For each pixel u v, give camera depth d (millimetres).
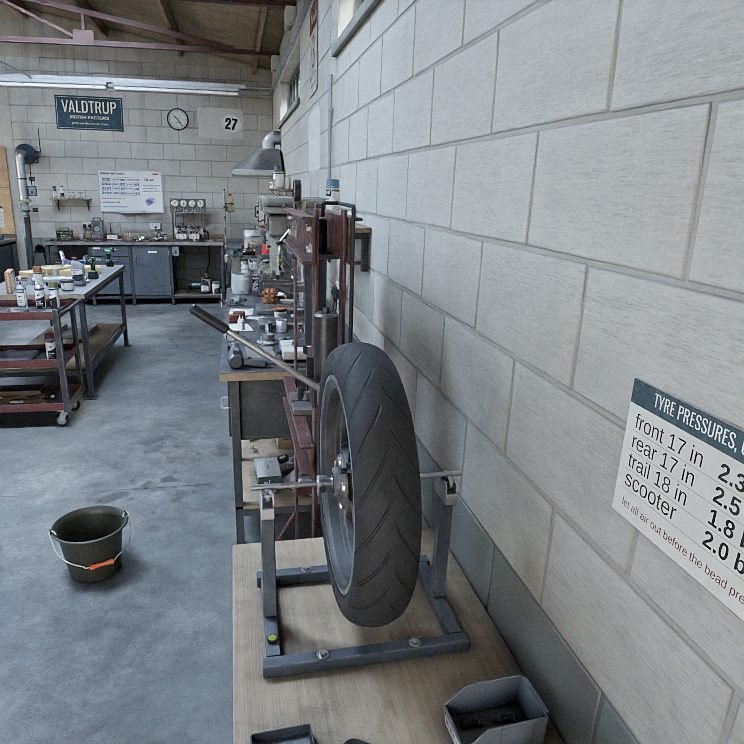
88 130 8217
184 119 8422
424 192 1800
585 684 1010
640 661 864
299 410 2060
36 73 7868
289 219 2246
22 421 4273
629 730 896
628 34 840
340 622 1369
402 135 2010
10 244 8434
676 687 789
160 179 8600
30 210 8117
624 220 872
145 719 1914
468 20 1413
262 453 3378
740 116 656
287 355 2736
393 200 2158
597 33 913
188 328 7219
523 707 1124
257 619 1368
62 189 8237
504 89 1242
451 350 1619
